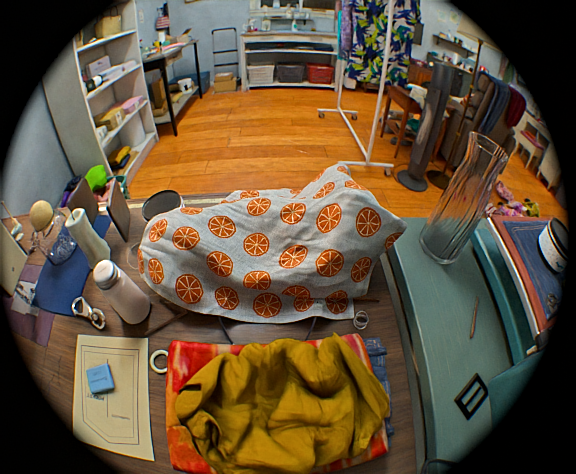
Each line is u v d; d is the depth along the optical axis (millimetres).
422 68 2771
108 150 1865
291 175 1827
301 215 354
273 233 370
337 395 199
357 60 1260
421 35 2562
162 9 2188
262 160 1955
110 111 1502
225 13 2533
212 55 3052
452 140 1793
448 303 317
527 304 209
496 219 295
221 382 206
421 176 1718
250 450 150
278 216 367
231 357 223
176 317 344
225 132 2294
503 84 1189
